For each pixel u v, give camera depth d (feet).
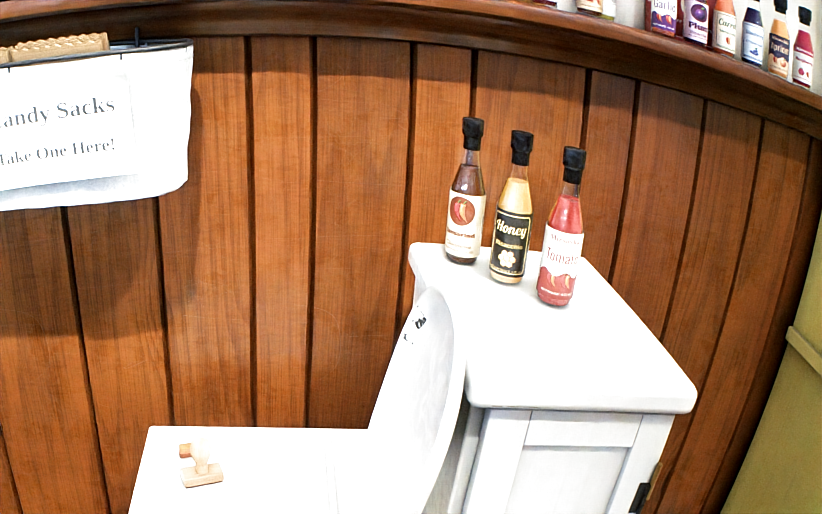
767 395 3.508
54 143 2.454
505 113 2.817
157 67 2.344
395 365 2.713
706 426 3.709
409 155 3.034
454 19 2.423
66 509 4.492
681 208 2.923
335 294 3.482
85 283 3.549
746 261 3.021
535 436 2.147
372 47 2.717
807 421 3.031
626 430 2.098
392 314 3.519
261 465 3.335
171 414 4.024
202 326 3.647
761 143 2.594
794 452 3.171
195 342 3.707
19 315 3.676
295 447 3.437
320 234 3.299
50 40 2.304
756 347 3.326
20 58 2.285
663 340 3.402
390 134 2.961
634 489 2.244
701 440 3.776
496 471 2.244
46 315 3.667
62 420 4.072
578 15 2.230
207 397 3.906
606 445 2.142
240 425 4.002
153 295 3.566
